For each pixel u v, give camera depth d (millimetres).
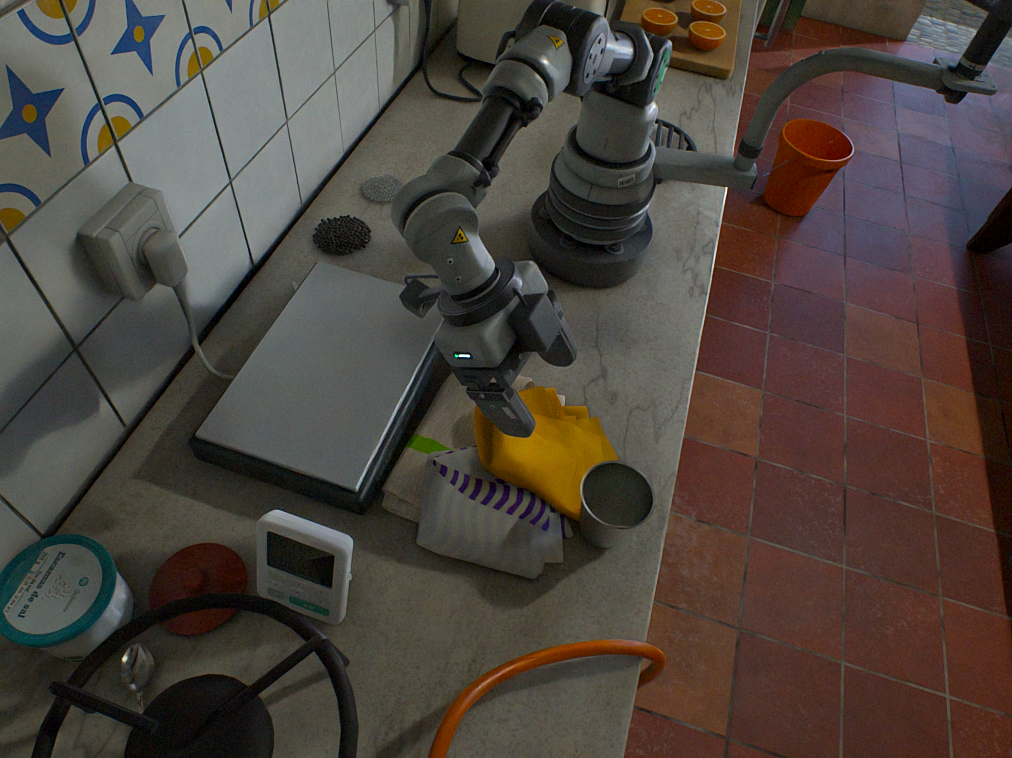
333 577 610
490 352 507
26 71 504
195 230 770
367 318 821
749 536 1748
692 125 1233
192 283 796
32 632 543
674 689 1506
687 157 914
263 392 744
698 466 1863
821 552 1738
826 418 2001
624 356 887
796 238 2493
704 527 1753
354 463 702
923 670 1575
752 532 1756
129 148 634
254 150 837
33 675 600
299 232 974
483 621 666
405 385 767
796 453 1917
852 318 2266
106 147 605
